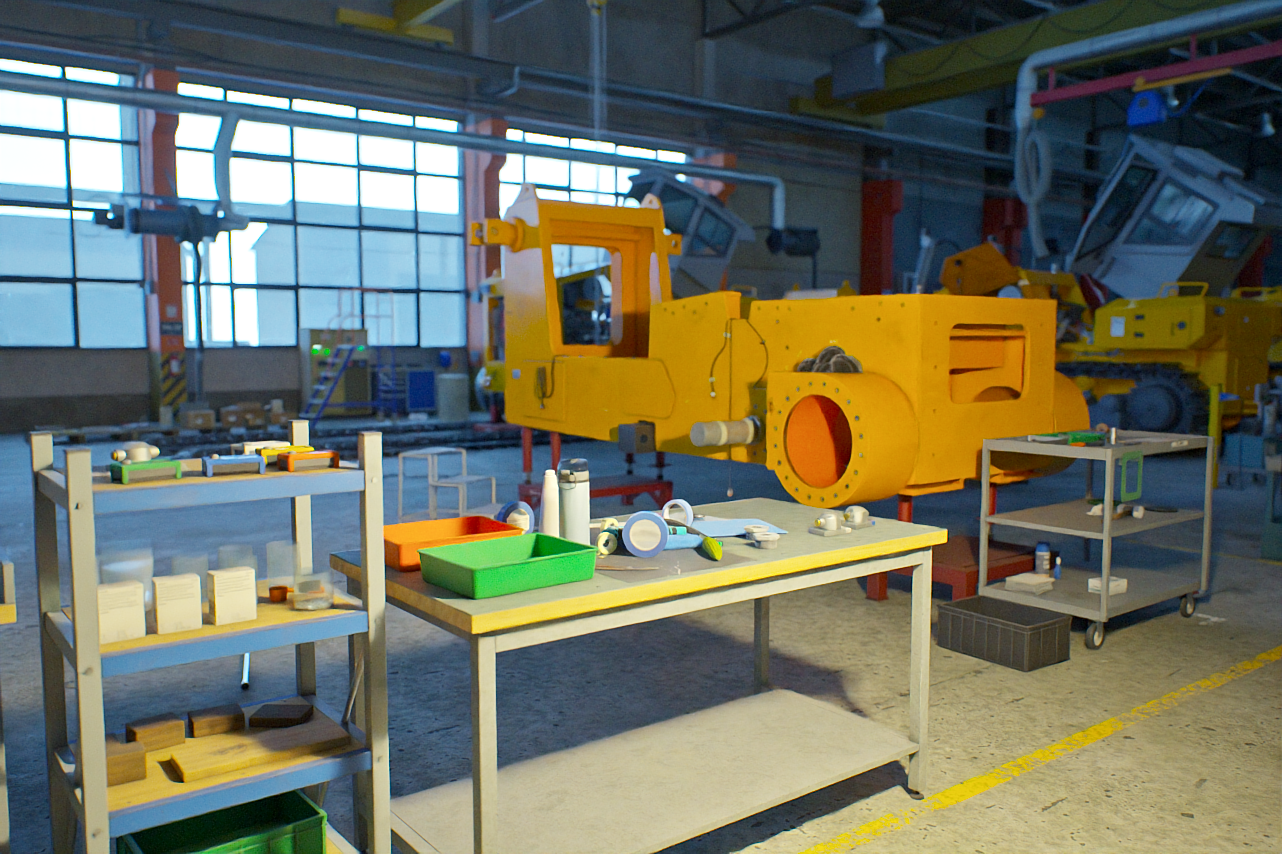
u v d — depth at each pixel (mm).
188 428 15294
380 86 19561
